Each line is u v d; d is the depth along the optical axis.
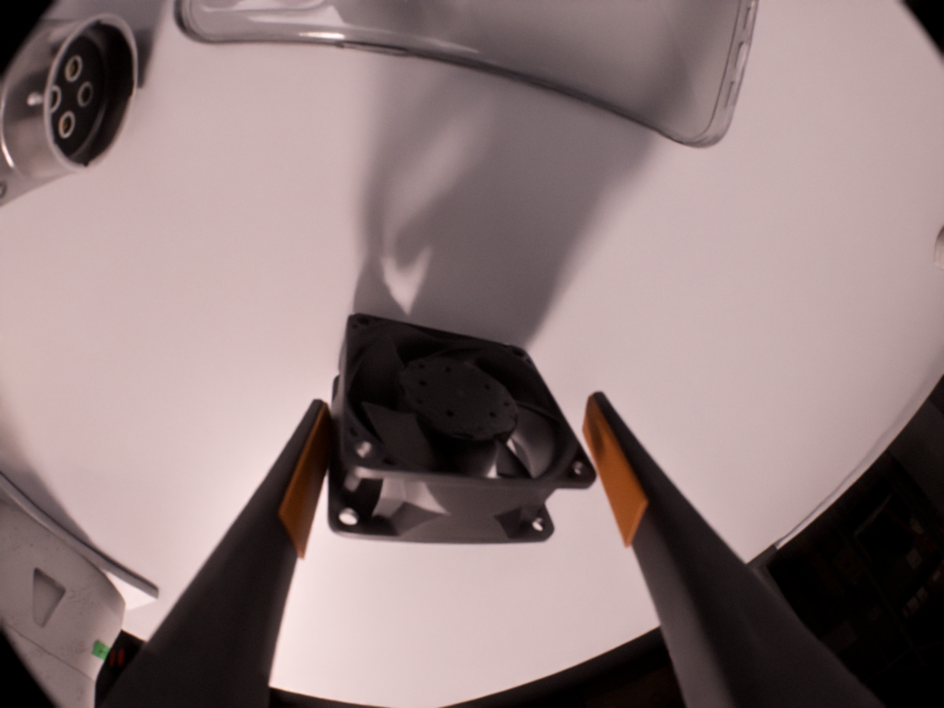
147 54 0.061
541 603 0.284
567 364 0.150
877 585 1.859
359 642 0.266
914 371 0.311
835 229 0.147
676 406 0.182
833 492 0.419
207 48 0.067
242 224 0.097
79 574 0.133
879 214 0.150
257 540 0.059
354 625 0.243
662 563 0.062
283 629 0.233
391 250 0.112
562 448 0.103
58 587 0.118
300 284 0.110
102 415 0.113
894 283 0.191
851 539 2.311
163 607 0.197
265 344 0.118
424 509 0.085
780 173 0.124
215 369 0.117
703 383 0.178
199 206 0.090
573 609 0.315
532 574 0.246
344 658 0.287
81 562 0.139
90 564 0.146
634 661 6.027
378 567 0.200
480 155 0.103
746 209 0.130
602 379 0.159
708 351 0.167
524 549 0.222
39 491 0.121
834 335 0.194
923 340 0.275
